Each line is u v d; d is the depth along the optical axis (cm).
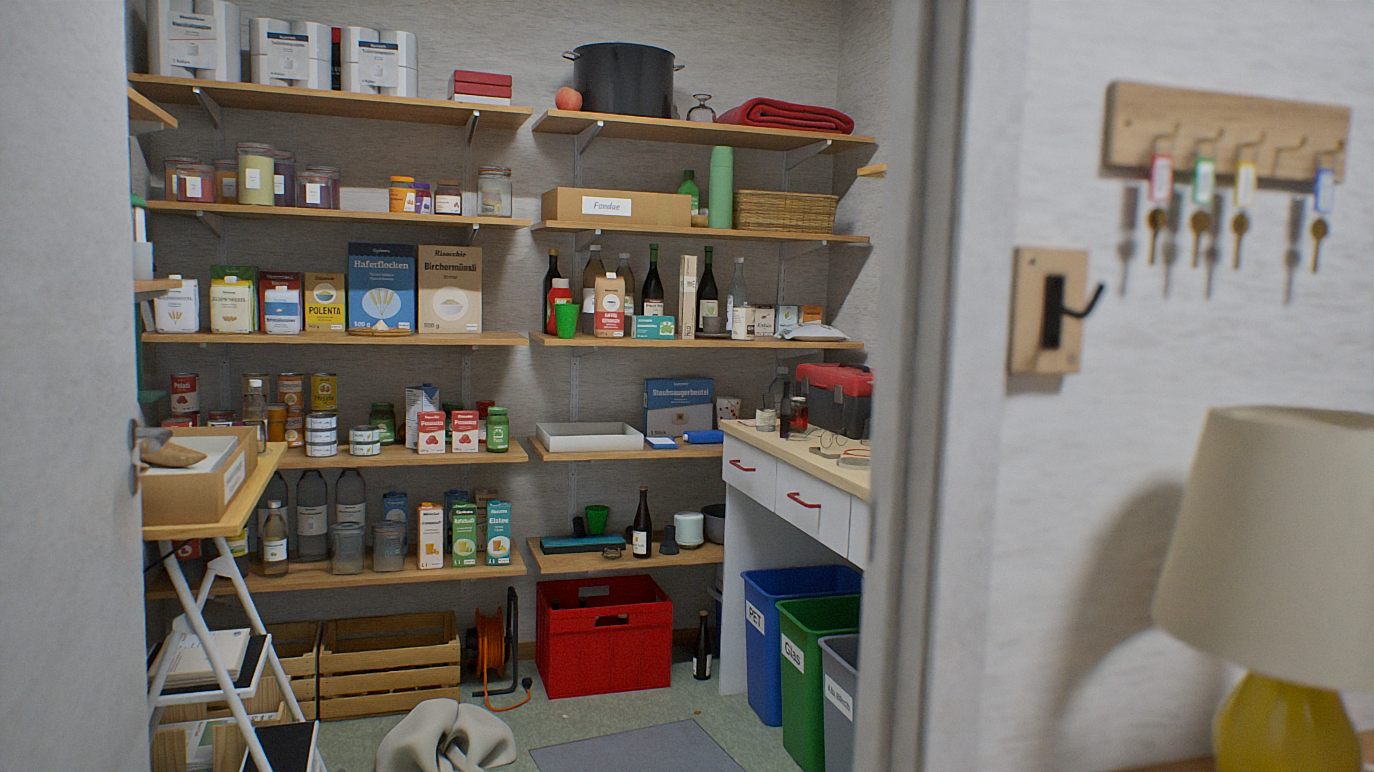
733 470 287.6
